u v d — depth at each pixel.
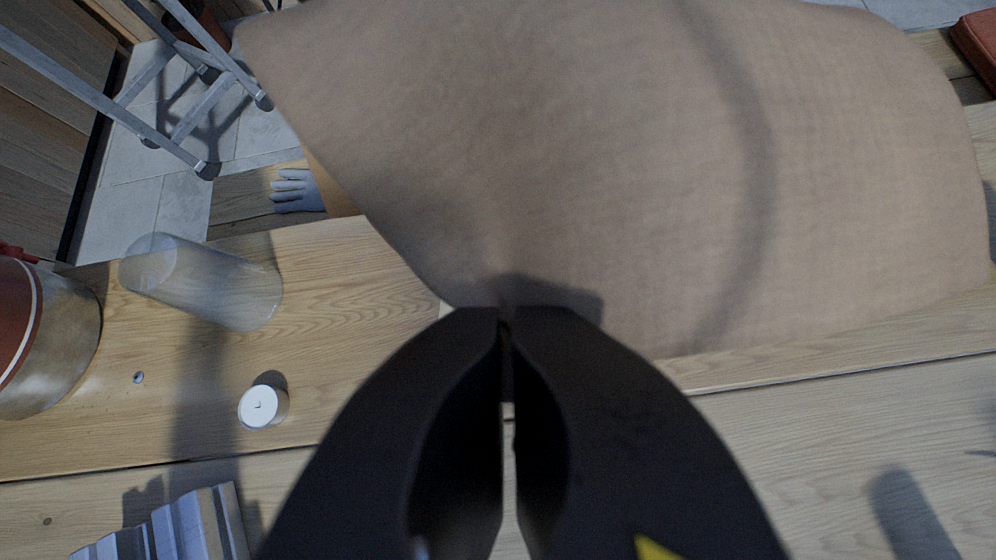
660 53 0.078
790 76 0.091
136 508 0.330
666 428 0.058
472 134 0.091
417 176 0.099
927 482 0.266
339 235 0.391
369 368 0.343
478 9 0.075
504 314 0.124
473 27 0.076
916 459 0.271
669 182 0.088
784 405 0.293
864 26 0.115
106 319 0.395
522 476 0.101
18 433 0.367
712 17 0.084
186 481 0.332
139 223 1.419
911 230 0.107
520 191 0.100
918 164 0.107
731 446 0.289
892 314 0.108
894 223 0.104
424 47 0.080
